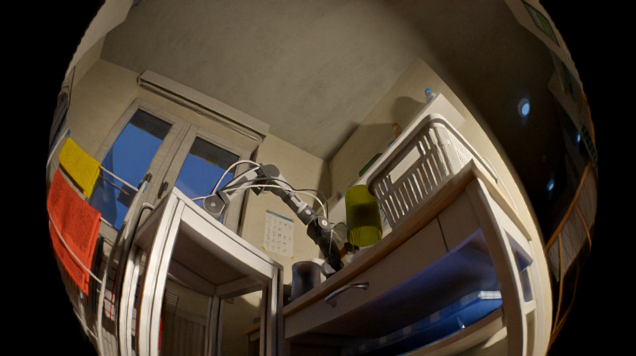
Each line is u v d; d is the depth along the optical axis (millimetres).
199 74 1857
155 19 1379
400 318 747
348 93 2082
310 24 1669
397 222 613
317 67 1918
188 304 1067
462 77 1929
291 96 2083
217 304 713
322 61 1884
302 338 855
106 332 510
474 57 1771
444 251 433
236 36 1680
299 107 2157
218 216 707
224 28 1615
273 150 2208
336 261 845
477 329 287
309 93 2072
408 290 573
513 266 283
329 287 678
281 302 608
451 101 1367
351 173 2124
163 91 1771
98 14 399
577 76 495
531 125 2206
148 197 1353
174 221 441
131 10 1168
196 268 681
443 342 332
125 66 1597
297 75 1958
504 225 413
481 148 1082
